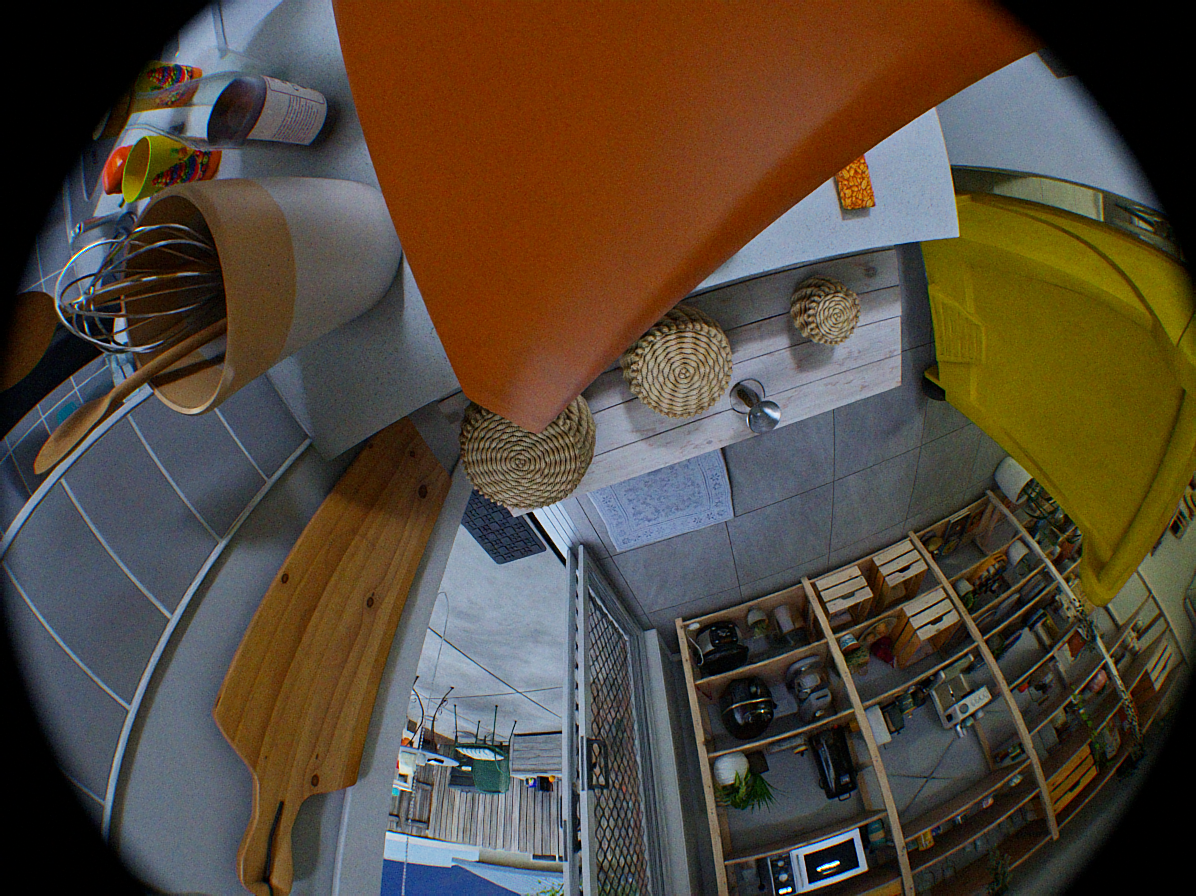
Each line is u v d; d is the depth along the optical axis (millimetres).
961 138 509
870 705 1415
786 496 1706
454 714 3479
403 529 533
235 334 127
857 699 1432
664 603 2170
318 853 177
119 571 121
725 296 473
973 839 533
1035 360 566
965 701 1112
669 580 2034
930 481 1716
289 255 149
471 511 1664
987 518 1930
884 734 1277
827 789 1317
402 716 401
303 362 356
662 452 628
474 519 1689
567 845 792
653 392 465
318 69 142
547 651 2486
